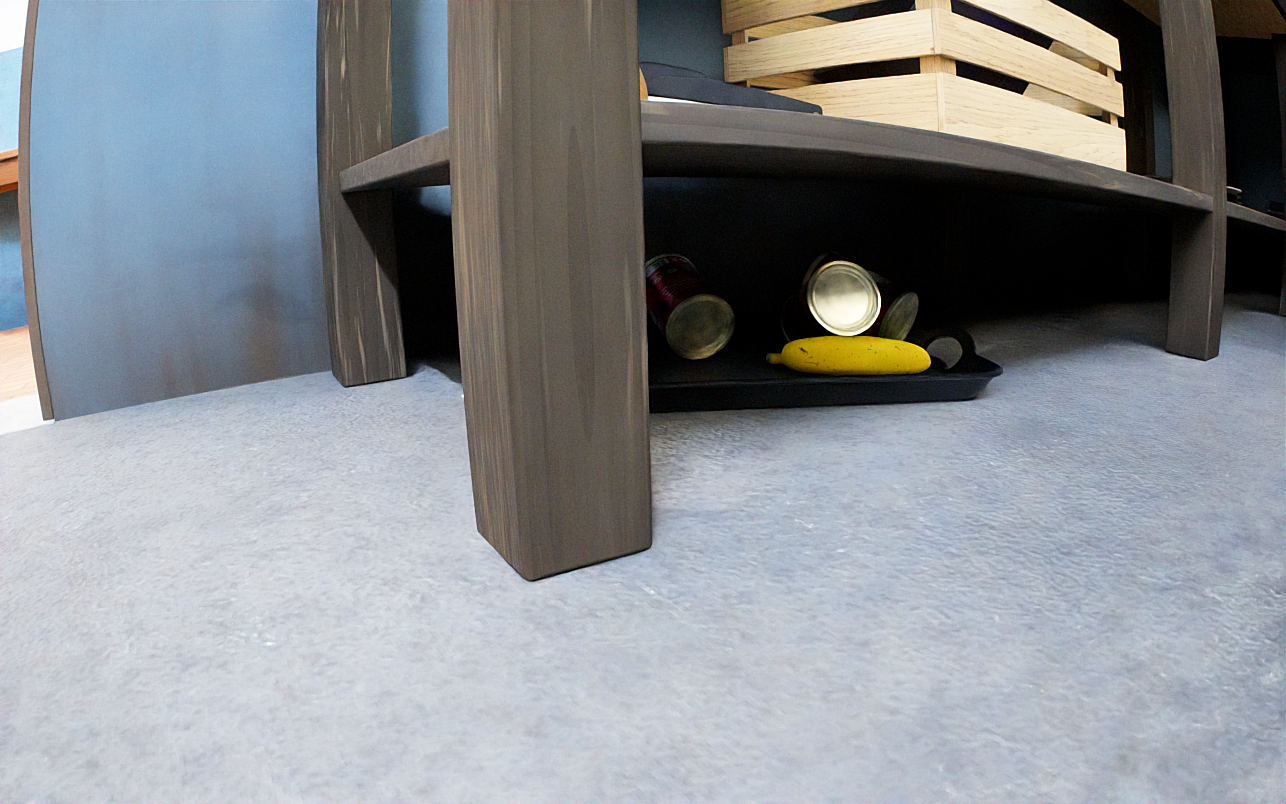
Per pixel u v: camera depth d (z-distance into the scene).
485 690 0.278
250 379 0.795
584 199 0.329
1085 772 0.203
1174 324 0.837
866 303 0.715
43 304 0.644
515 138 0.306
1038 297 1.350
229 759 0.225
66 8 0.563
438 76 0.819
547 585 0.359
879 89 0.660
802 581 0.354
